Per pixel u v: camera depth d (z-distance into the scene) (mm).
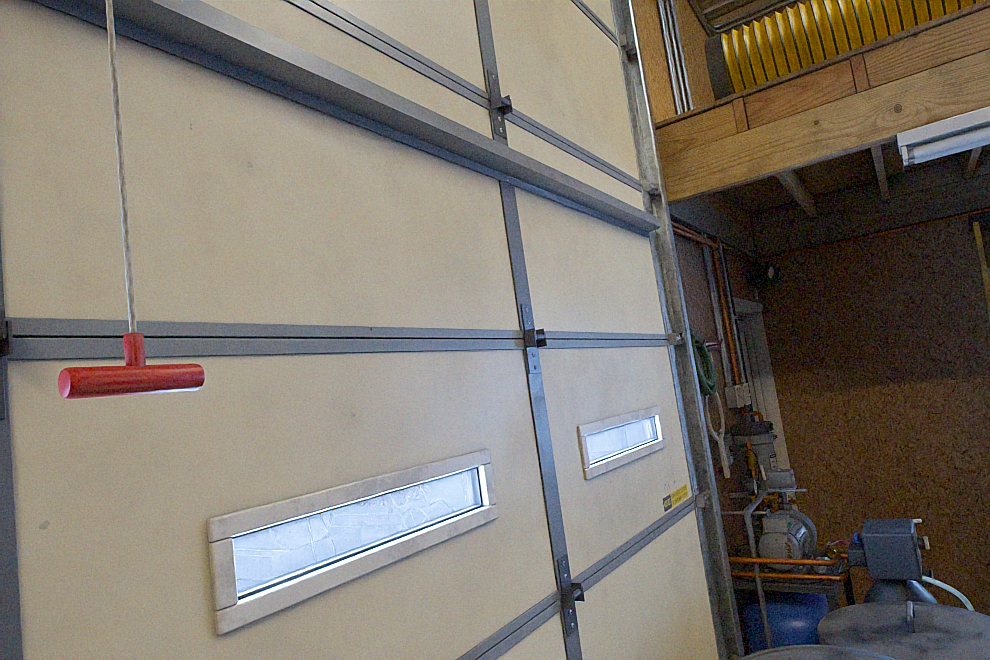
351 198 1104
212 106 902
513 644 1257
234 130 926
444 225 1319
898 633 1802
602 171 2122
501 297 1455
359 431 1025
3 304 648
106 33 793
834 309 4014
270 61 951
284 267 958
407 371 1145
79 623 658
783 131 2313
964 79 2009
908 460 3780
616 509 1759
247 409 864
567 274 1763
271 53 937
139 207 789
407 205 1229
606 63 2344
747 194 3798
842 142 2203
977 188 3576
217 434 821
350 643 937
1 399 630
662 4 3375
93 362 713
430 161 1318
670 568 2009
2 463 624
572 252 1816
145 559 722
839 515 3985
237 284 885
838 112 2211
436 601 1103
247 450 853
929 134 2046
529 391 1481
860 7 2288
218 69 914
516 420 1416
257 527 836
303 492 915
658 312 2344
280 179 981
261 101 977
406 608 1042
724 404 3087
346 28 1166
